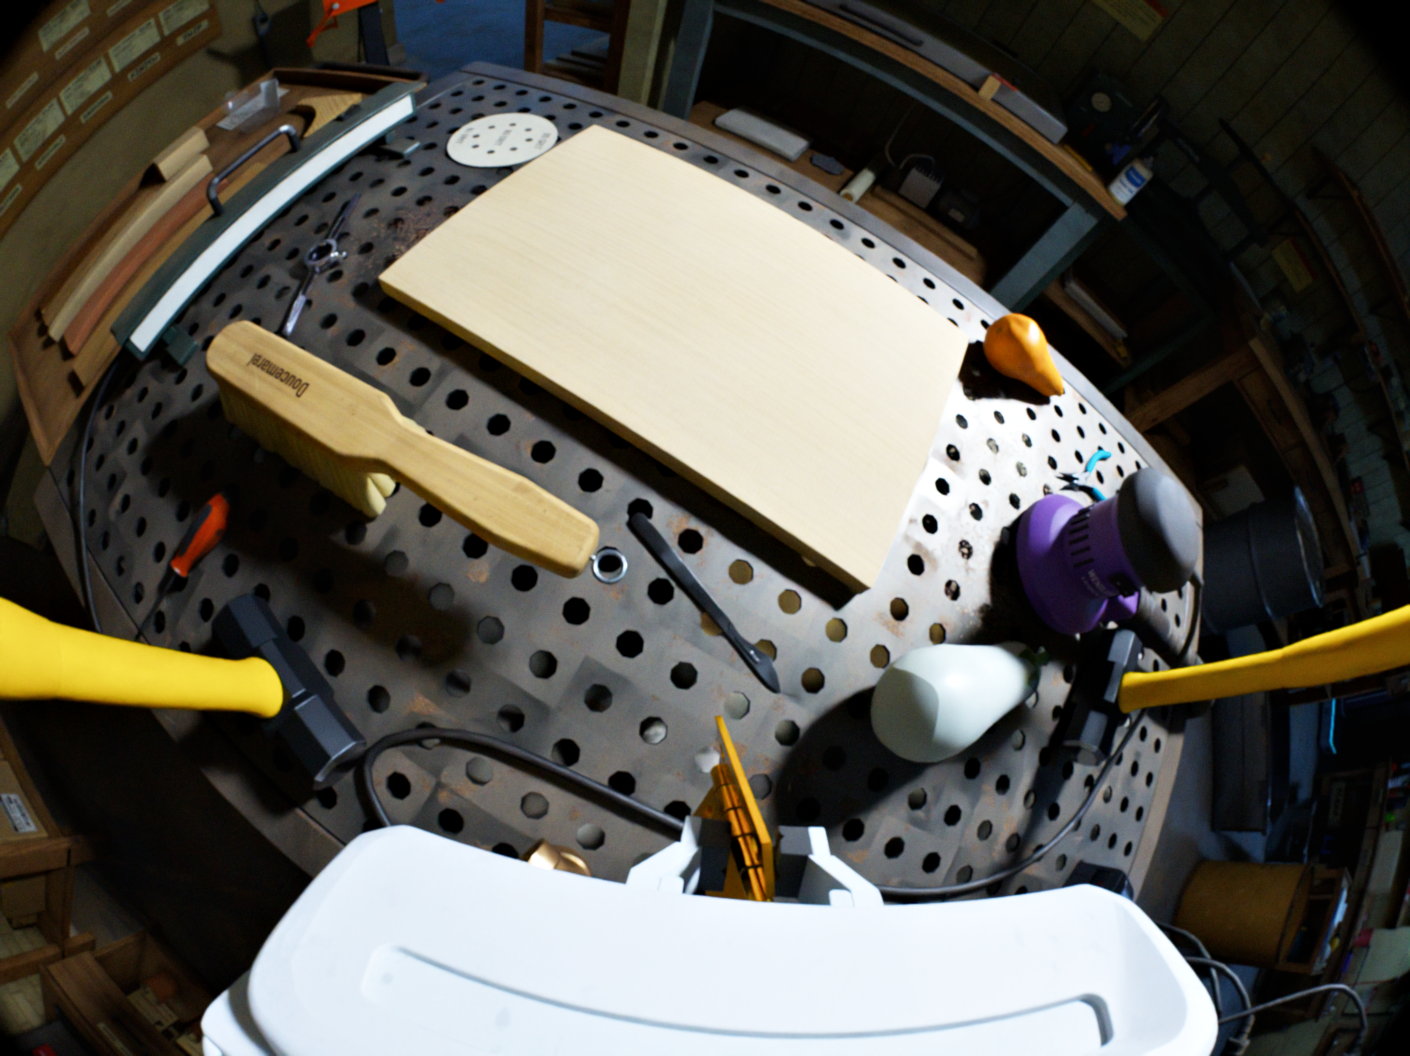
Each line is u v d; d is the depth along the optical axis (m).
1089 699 0.353
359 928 0.070
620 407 0.350
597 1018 0.065
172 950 0.604
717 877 0.134
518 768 0.291
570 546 0.259
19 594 0.705
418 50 1.759
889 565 0.380
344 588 0.297
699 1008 0.068
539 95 0.478
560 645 0.318
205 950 0.663
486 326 0.348
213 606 0.291
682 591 0.343
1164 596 0.452
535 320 0.357
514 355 0.346
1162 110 0.643
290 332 0.330
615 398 0.351
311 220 0.369
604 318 0.368
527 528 0.257
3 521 0.501
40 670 0.063
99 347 0.339
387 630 0.297
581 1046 0.058
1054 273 1.366
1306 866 0.720
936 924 0.088
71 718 0.709
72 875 0.467
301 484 0.307
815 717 0.337
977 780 0.346
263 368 0.248
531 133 0.447
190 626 0.259
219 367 0.241
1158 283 1.394
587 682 0.315
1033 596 0.373
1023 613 0.396
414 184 0.402
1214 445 1.580
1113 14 0.675
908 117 1.562
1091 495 0.458
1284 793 1.134
